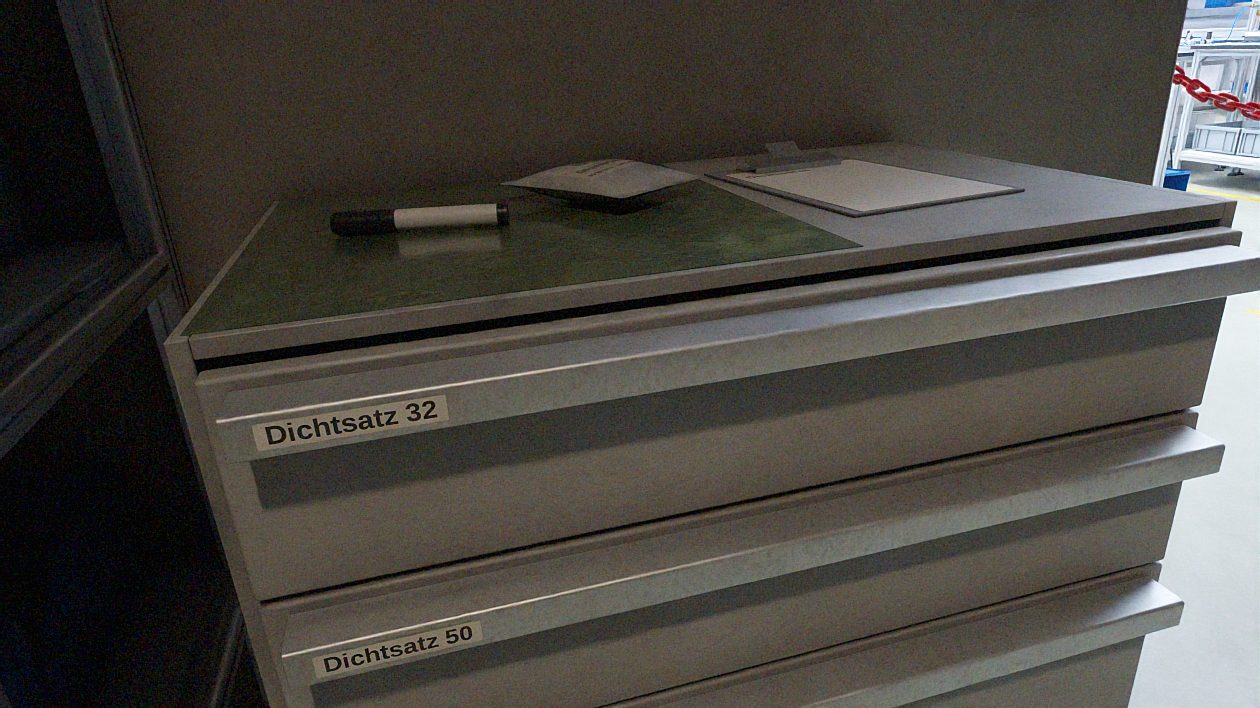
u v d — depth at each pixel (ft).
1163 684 4.644
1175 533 5.975
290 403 1.238
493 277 1.557
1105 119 3.343
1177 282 1.634
